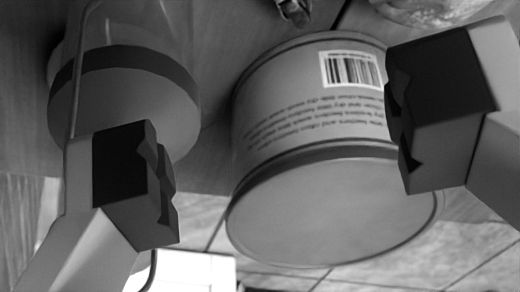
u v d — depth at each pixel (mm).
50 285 86
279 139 392
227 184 600
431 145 78
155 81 245
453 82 75
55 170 593
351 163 360
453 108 73
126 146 92
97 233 91
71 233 89
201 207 2212
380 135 371
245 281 2772
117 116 253
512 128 69
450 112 73
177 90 250
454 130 75
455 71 75
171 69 249
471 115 72
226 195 618
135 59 243
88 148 95
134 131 93
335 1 399
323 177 378
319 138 374
